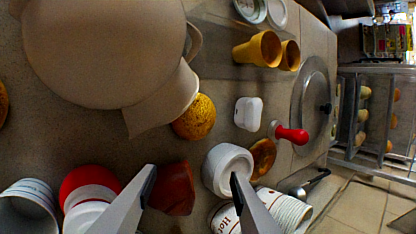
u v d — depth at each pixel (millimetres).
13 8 69
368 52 4544
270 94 396
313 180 584
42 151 172
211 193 339
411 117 752
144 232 267
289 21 408
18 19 81
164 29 107
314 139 567
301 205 322
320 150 663
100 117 209
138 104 158
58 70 88
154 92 148
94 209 125
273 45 276
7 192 115
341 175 810
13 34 133
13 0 64
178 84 165
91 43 83
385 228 396
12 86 143
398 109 823
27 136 160
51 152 179
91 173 169
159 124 185
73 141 193
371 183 685
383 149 627
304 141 349
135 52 99
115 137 224
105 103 121
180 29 124
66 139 188
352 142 758
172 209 235
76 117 192
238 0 293
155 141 257
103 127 213
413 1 4425
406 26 3314
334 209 558
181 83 168
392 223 388
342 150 1177
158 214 278
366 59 1106
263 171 390
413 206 442
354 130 747
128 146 235
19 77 146
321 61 544
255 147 368
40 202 132
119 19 84
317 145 621
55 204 168
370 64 949
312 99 494
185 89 174
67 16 73
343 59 3367
